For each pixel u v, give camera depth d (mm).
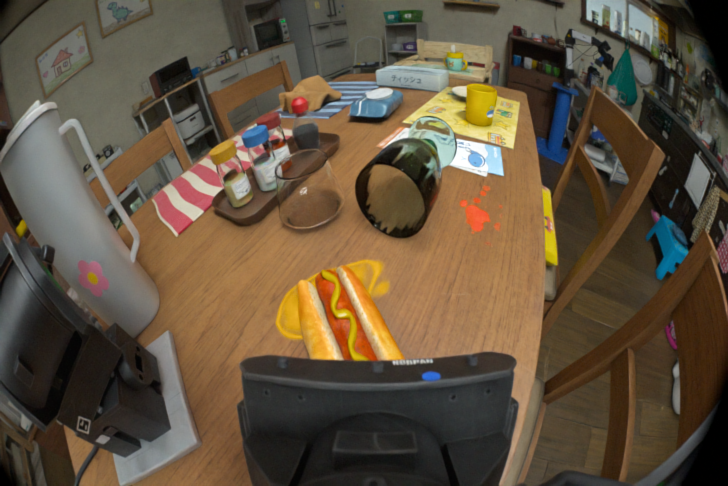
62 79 785
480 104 437
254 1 1793
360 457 54
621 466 72
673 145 588
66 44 672
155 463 126
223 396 185
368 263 268
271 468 67
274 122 379
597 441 392
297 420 85
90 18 764
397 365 88
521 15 1502
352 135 507
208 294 271
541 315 186
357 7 2406
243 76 1998
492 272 231
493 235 264
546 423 542
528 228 260
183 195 468
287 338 221
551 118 1685
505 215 282
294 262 286
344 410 83
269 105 2375
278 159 416
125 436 123
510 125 463
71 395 76
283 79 1005
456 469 61
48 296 65
